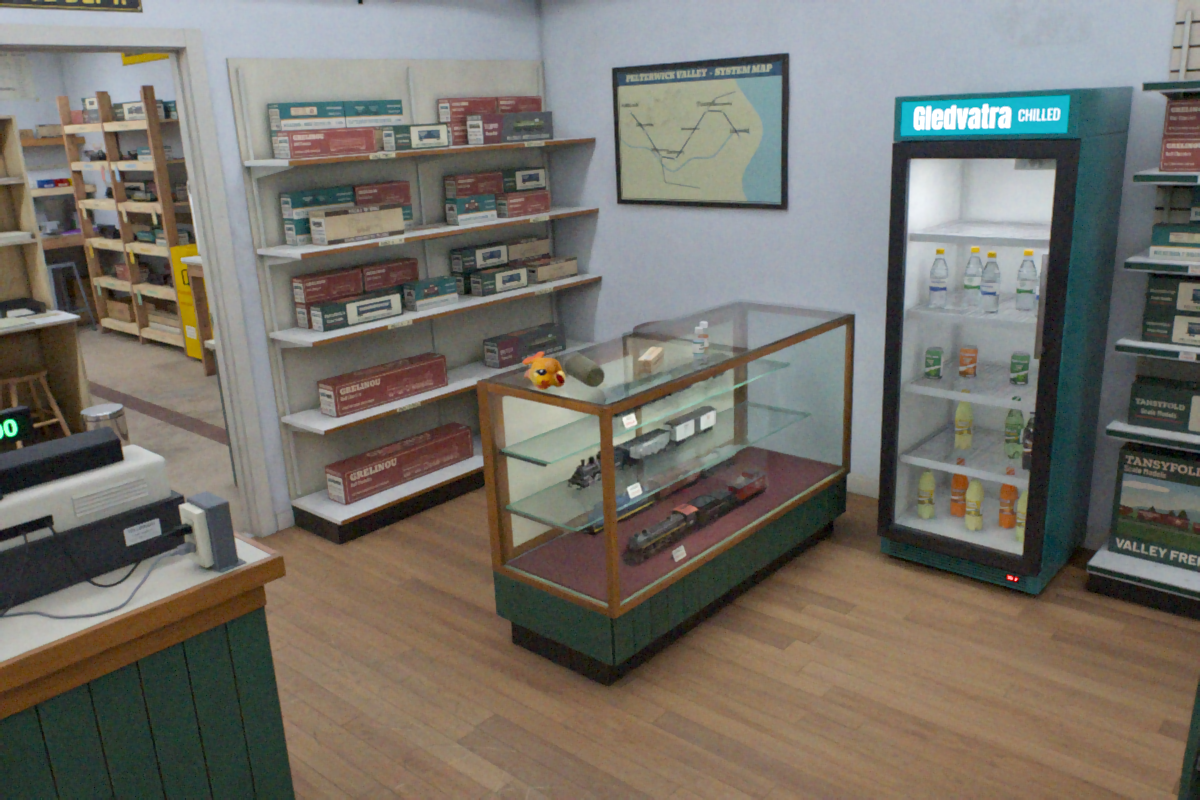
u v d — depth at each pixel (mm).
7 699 1631
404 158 4546
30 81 8985
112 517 1885
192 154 3857
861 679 3031
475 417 5143
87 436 1918
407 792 2617
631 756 2720
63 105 8337
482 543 4131
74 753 1743
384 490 4440
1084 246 3195
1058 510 3458
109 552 1886
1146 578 3322
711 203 4600
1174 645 3130
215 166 3867
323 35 4151
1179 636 3181
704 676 3087
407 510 4434
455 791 2612
